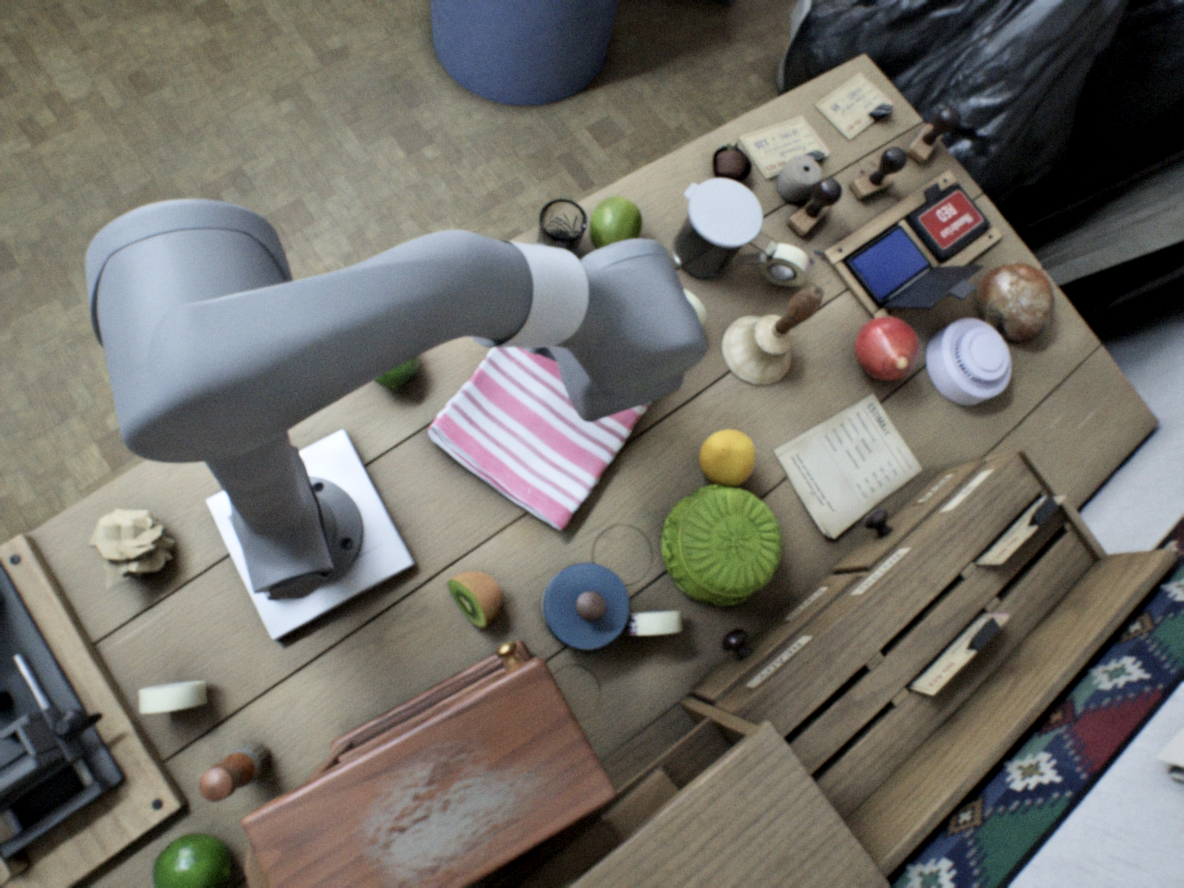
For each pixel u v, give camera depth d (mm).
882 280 813
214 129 1539
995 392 778
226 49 1594
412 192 1576
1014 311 798
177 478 648
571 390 441
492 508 691
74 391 1351
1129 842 380
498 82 1599
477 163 1620
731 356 761
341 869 368
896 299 800
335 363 216
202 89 1559
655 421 739
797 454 753
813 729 558
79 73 1520
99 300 206
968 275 763
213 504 632
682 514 664
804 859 450
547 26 1431
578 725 410
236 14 1622
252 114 1563
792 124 863
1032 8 882
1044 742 499
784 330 697
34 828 526
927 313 829
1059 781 454
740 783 457
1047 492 647
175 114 1533
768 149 846
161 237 203
